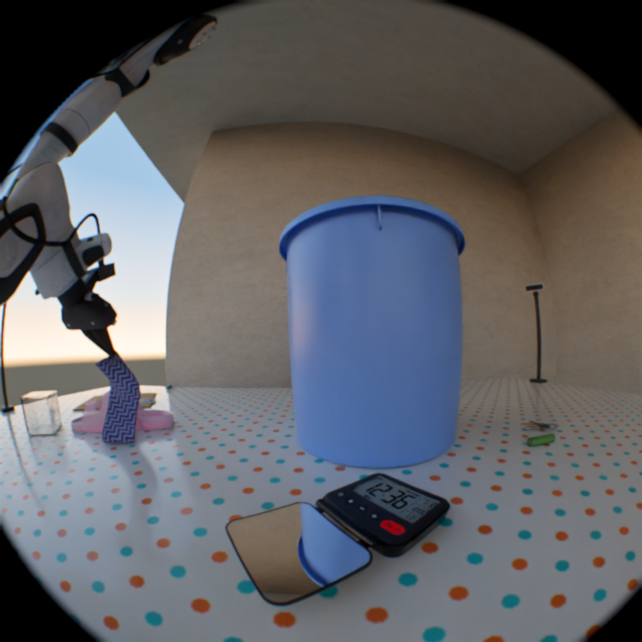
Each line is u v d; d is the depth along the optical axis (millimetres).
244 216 1000
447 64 389
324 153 1038
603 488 108
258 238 1016
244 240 1007
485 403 541
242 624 56
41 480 78
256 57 370
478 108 690
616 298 726
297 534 129
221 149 948
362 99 809
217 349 1008
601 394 427
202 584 79
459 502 177
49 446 149
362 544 119
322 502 165
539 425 314
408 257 247
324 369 276
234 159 967
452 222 257
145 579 61
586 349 1018
